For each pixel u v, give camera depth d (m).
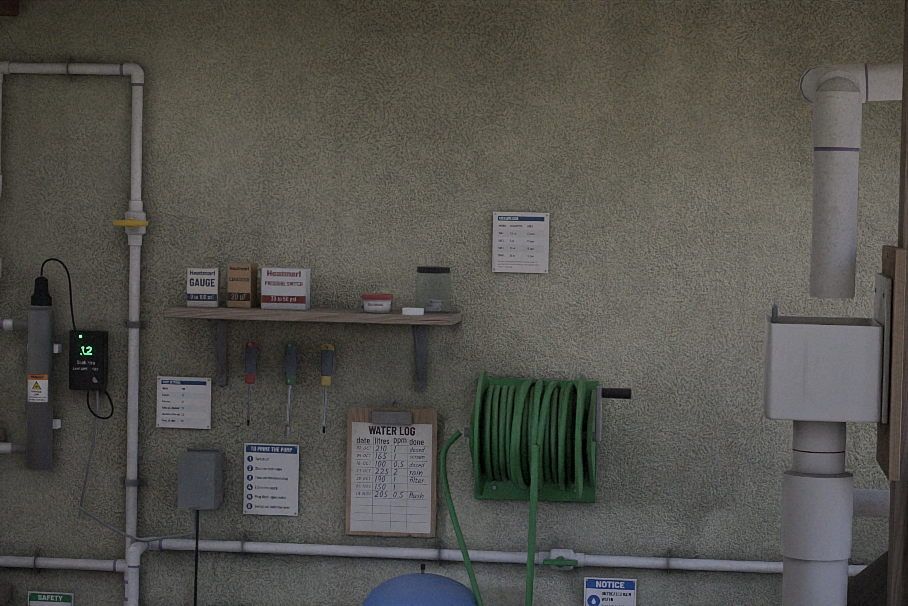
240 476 5.799
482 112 5.688
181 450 5.814
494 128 5.687
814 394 3.832
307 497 5.783
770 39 5.604
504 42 5.677
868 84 4.707
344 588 5.783
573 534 5.715
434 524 5.725
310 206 5.747
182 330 5.797
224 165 5.768
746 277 5.634
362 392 5.757
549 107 5.673
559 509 5.714
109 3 5.782
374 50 5.710
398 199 5.724
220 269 5.780
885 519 5.626
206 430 5.805
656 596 5.696
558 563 5.634
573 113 5.665
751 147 5.621
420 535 5.730
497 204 5.698
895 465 3.803
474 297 5.713
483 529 5.738
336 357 5.758
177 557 5.829
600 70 5.653
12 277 5.841
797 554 3.928
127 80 5.786
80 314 5.826
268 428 5.787
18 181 5.828
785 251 5.621
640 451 5.685
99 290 5.817
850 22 5.580
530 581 5.410
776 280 5.627
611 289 5.675
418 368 5.689
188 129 5.773
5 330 5.852
